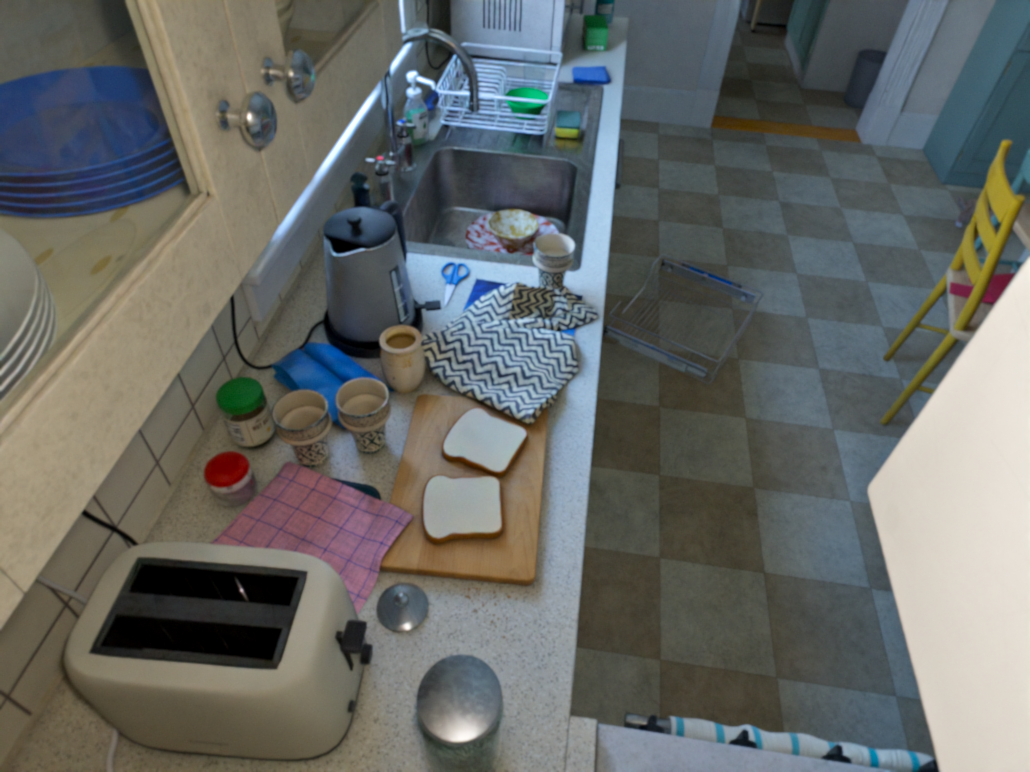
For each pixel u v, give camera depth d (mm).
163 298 409
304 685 656
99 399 364
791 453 2282
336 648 711
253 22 470
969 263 2011
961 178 3549
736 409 2411
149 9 369
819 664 1791
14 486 314
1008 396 141
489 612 900
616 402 2411
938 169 3637
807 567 1988
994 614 136
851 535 2070
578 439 1110
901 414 2427
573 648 871
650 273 2944
